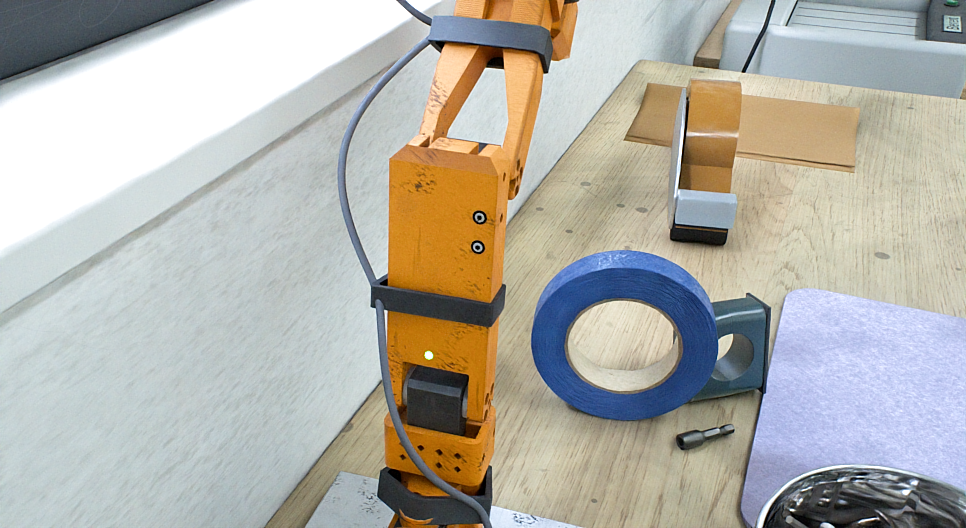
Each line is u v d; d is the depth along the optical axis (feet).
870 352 2.550
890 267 2.970
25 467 1.318
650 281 2.089
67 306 1.320
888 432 2.274
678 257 2.984
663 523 2.013
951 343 2.601
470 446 1.586
